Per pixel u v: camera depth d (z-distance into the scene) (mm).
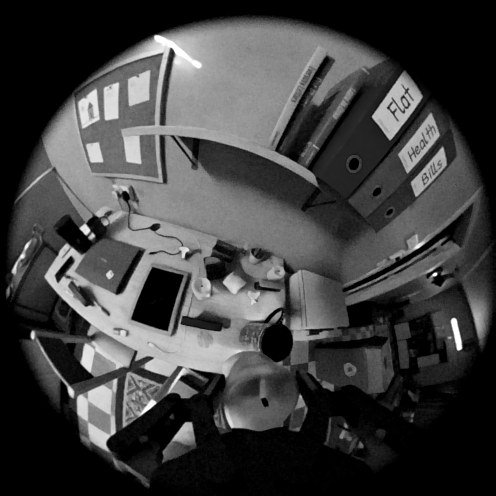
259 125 200
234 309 436
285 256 700
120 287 282
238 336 384
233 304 446
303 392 57
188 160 290
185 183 367
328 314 518
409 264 745
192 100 123
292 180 333
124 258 325
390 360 475
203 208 471
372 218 165
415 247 360
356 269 707
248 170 324
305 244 589
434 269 430
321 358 992
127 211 468
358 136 69
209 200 435
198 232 568
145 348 237
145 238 431
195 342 320
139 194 385
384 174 92
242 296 478
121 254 325
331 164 117
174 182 359
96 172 201
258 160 292
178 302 356
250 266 575
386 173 89
